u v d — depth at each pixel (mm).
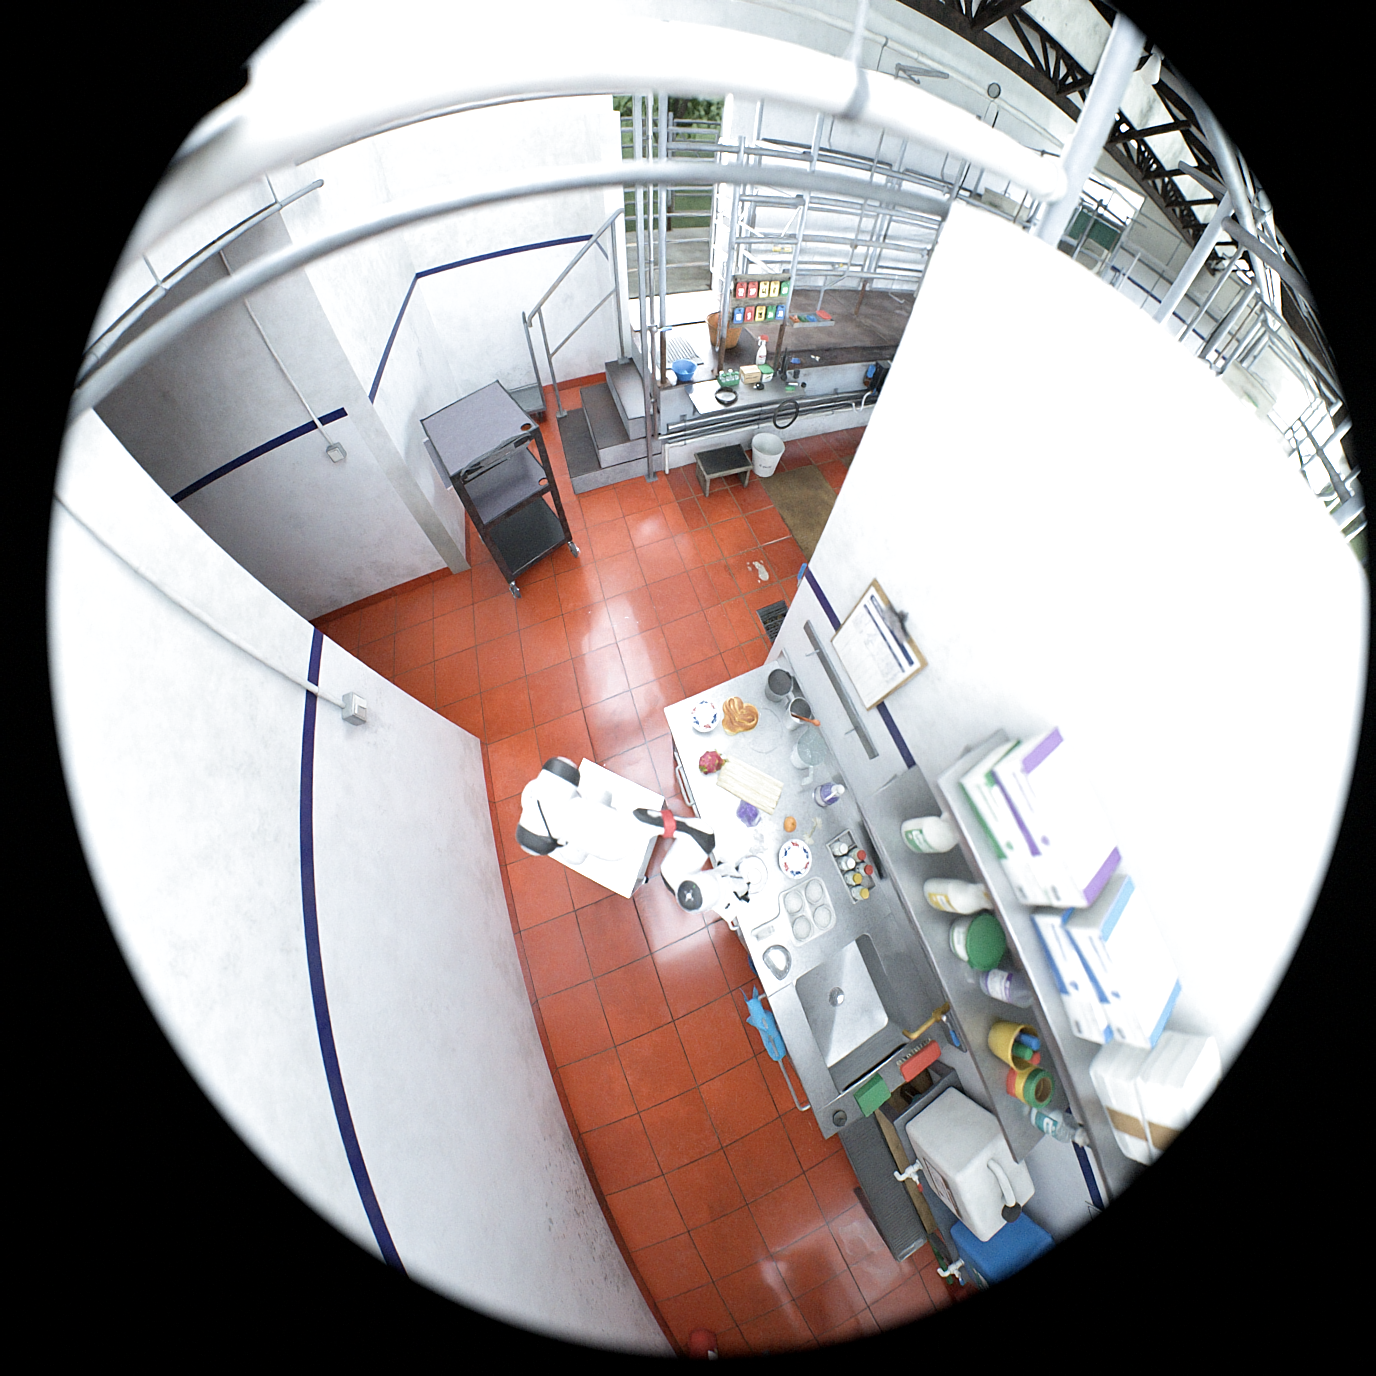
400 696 1379
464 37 150
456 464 1815
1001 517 554
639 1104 1339
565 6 1515
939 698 794
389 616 2486
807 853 1204
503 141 2074
